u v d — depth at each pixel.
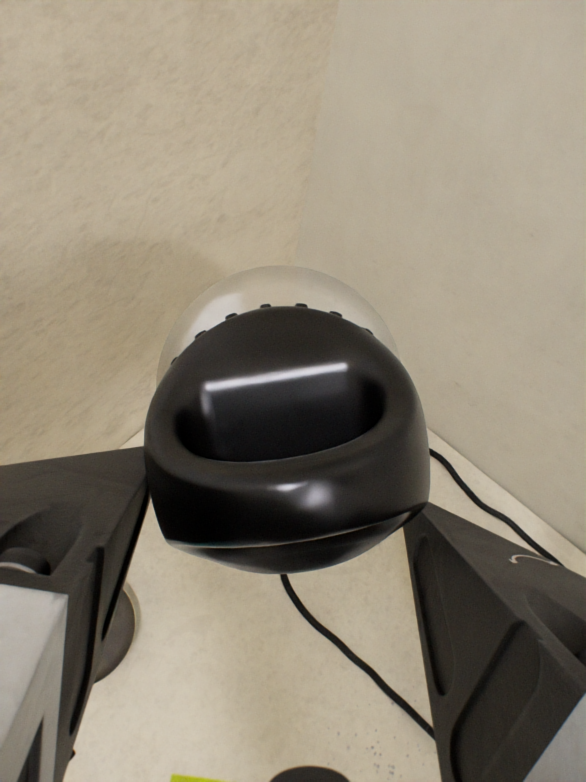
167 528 0.085
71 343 0.363
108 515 0.079
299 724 0.415
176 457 0.082
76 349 0.371
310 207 0.472
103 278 0.347
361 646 0.445
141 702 0.412
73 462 0.099
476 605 0.086
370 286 0.481
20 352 0.334
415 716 0.420
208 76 0.306
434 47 0.324
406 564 0.479
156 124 0.300
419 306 0.456
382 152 0.391
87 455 0.105
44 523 0.075
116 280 0.357
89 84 0.257
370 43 0.349
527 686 0.072
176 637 0.434
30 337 0.332
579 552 0.500
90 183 0.293
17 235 0.280
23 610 0.052
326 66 0.378
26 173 0.261
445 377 0.487
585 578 0.097
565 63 0.286
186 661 0.427
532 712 0.068
